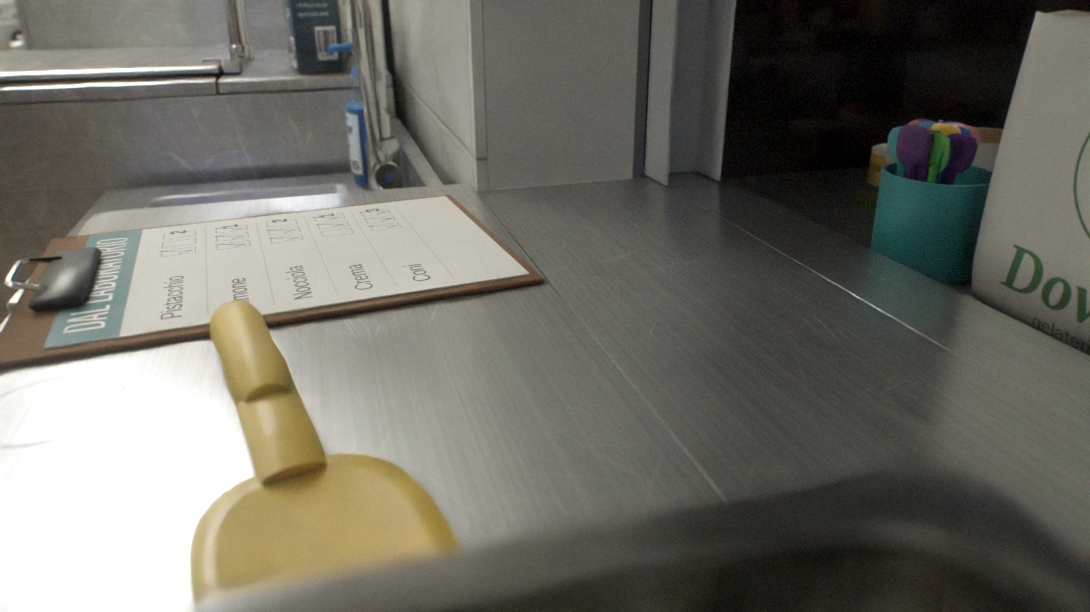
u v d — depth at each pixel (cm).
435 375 39.8
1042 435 34.5
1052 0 89.6
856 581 14.6
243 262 53.9
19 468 32.5
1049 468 32.2
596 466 32.5
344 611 12.2
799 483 31.3
